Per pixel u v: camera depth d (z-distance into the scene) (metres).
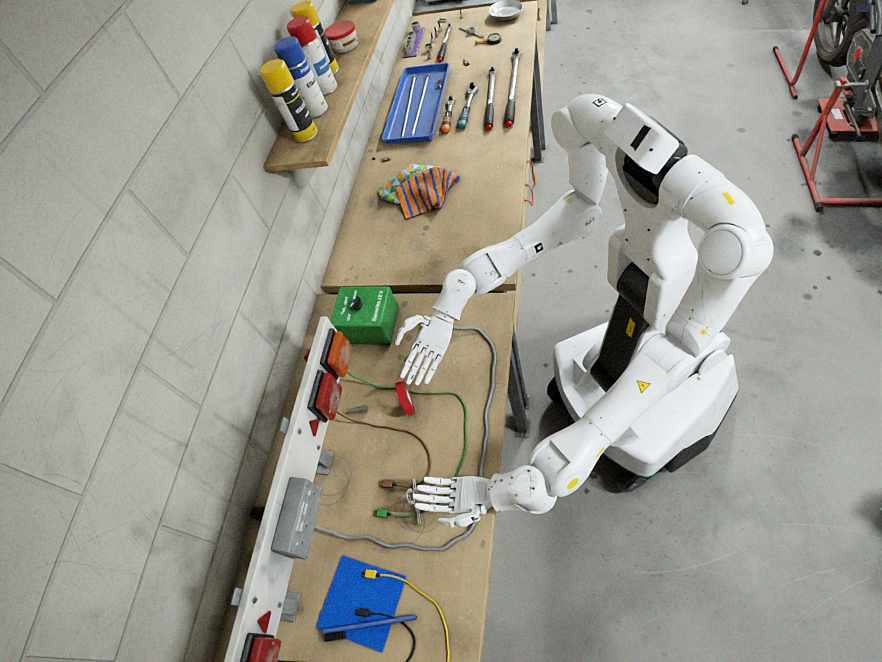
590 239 2.642
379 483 1.254
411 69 2.126
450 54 2.167
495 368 1.353
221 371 1.167
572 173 1.249
